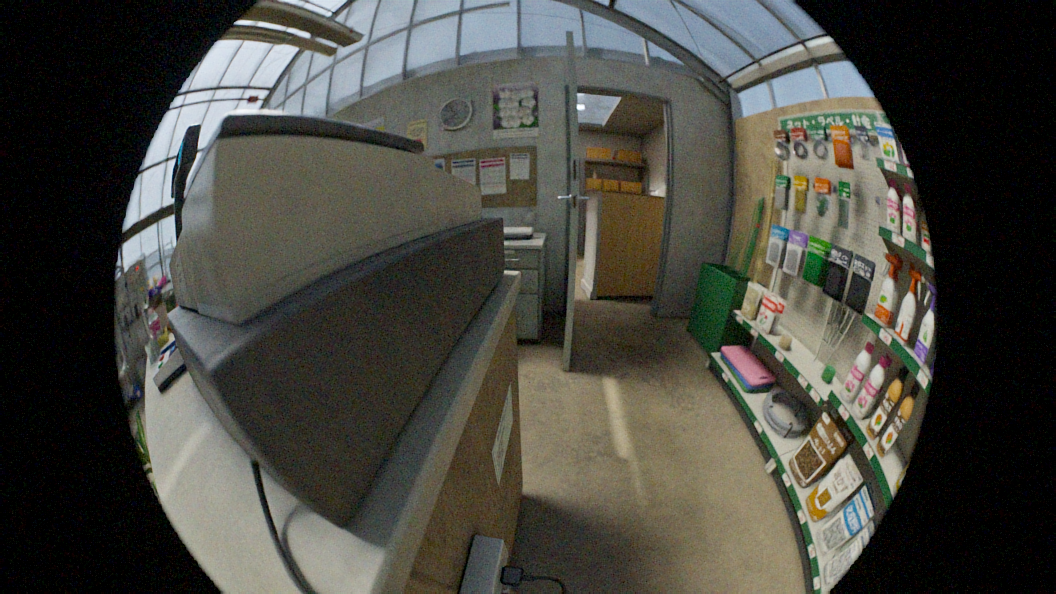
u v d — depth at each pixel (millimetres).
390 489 105
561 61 1350
